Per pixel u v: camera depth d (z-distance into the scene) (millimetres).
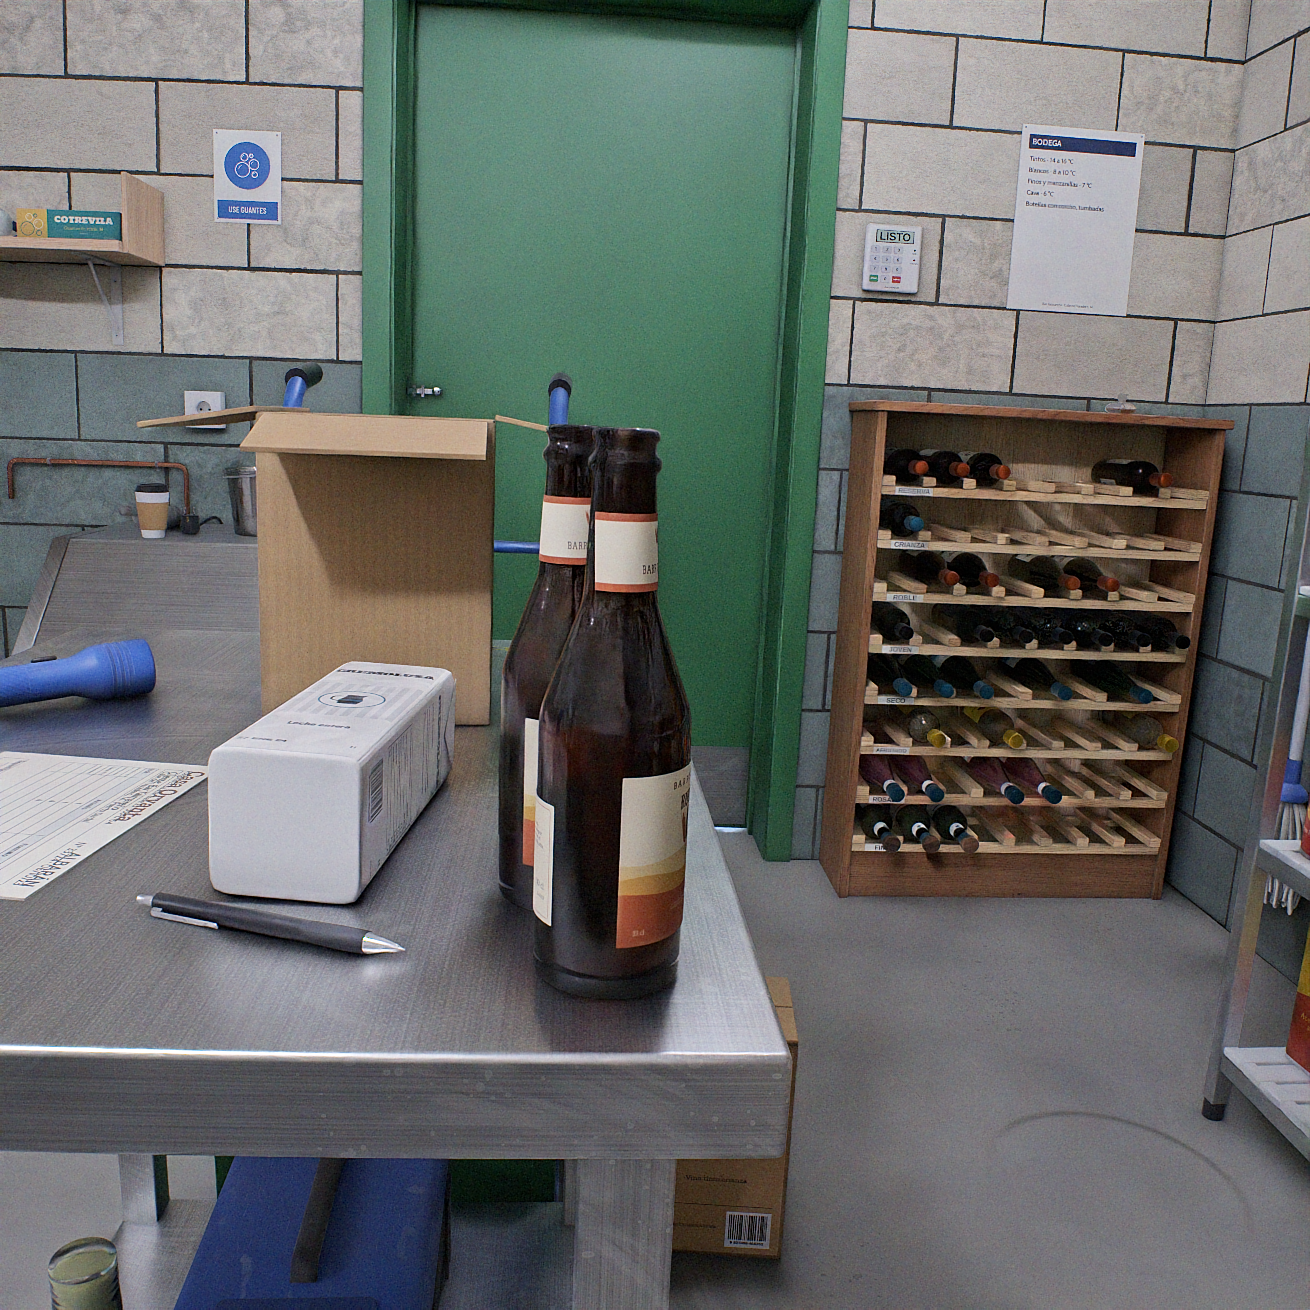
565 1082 416
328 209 2536
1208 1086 1849
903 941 2476
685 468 2911
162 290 2547
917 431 2711
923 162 2598
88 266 2526
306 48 2465
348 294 2576
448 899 545
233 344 2581
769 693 2893
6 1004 428
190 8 2432
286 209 2530
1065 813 2934
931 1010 2180
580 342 2831
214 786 523
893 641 2811
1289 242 2422
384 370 2602
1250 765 2525
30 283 2524
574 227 2775
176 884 546
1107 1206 1626
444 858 595
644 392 2866
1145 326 2707
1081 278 2671
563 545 512
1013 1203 1627
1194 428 2607
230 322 2571
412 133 2680
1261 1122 1843
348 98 2491
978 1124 1817
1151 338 2713
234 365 2590
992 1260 1509
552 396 1510
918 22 2535
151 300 2550
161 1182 1240
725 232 2800
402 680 671
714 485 2925
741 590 2984
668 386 2867
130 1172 1216
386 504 810
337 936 484
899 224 2623
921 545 2539
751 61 2723
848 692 2662
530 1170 1335
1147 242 2667
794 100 2720
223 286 2554
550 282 2798
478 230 2762
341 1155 417
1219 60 2592
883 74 2554
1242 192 2603
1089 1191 1658
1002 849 2701
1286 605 1691
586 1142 421
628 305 2821
